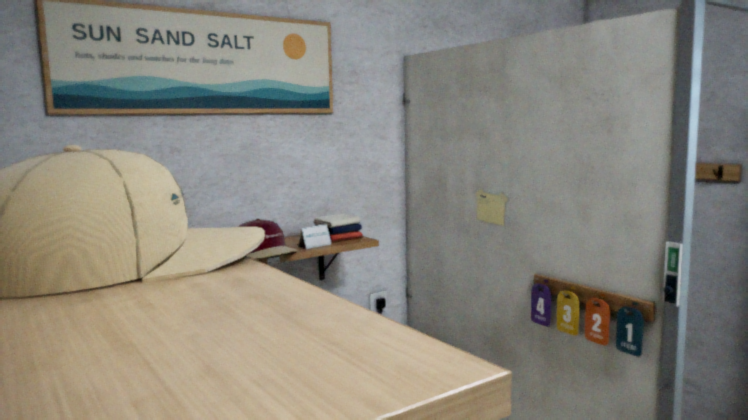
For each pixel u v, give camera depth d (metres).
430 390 0.258
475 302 2.117
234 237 0.530
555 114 1.748
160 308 0.383
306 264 2.164
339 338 0.323
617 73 1.569
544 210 1.818
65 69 1.636
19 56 1.584
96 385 0.269
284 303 0.390
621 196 1.596
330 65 2.114
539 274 1.860
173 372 0.282
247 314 0.368
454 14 2.440
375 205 2.315
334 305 0.384
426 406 0.247
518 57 1.841
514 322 1.970
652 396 1.581
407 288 2.450
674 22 1.432
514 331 1.974
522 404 1.977
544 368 1.882
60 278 0.420
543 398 1.898
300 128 2.090
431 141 2.228
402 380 0.269
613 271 1.640
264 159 2.024
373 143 2.277
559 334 1.819
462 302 2.175
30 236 0.413
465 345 2.186
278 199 2.071
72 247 0.422
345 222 2.013
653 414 1.584
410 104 2.310
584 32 1.639
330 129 2.161
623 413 1.660
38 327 0.350
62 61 1.629
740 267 2.446
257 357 0.298
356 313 0.366
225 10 1.891
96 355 0.305
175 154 1.849
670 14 1.438
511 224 1.936
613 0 2.793
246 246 0.516
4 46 1.562
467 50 2.022
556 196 1.775
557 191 1.770
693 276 2.612
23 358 0.302
